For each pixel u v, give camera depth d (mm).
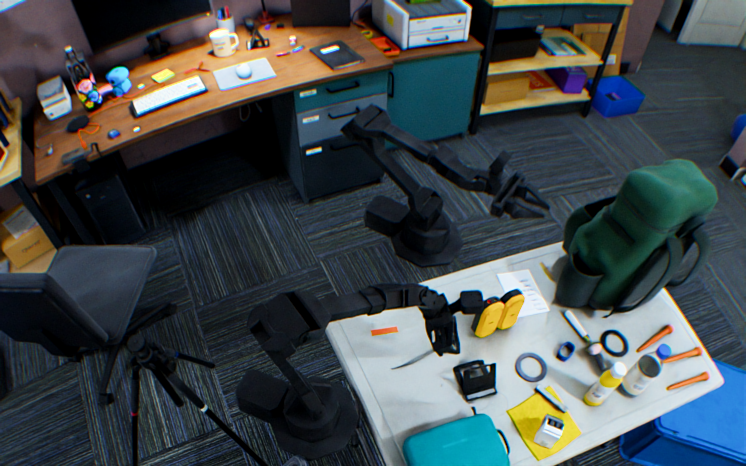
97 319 1760
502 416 1251
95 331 1629
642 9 2258
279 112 2136
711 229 2297
